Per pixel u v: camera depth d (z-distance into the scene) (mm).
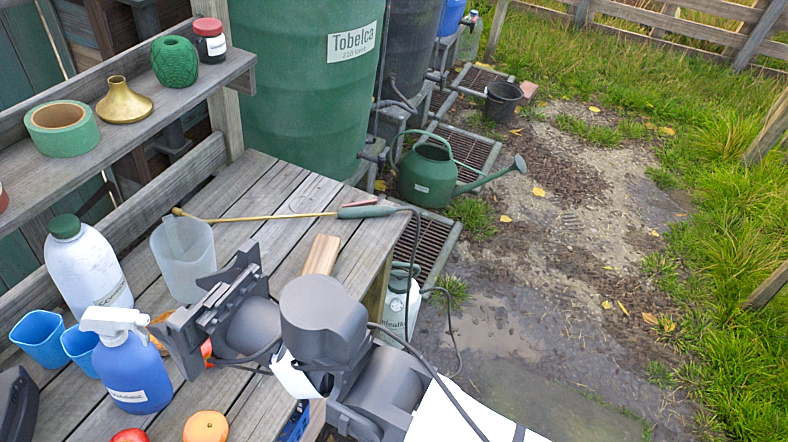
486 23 4034
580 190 2732
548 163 2869
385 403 426
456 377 1856
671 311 2204
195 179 1246
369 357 480
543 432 1746
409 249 2250
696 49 3983
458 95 3287
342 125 1824
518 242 2395
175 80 938
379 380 441
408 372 450
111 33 1533
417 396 453
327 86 1663
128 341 751
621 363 1985
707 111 3362
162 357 934
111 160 814
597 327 2095
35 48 1571
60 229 797
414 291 1746
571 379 1906
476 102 3251
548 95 3427
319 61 1588
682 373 1977
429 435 413
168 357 935
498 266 2272
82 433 826
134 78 966
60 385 877
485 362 1915
